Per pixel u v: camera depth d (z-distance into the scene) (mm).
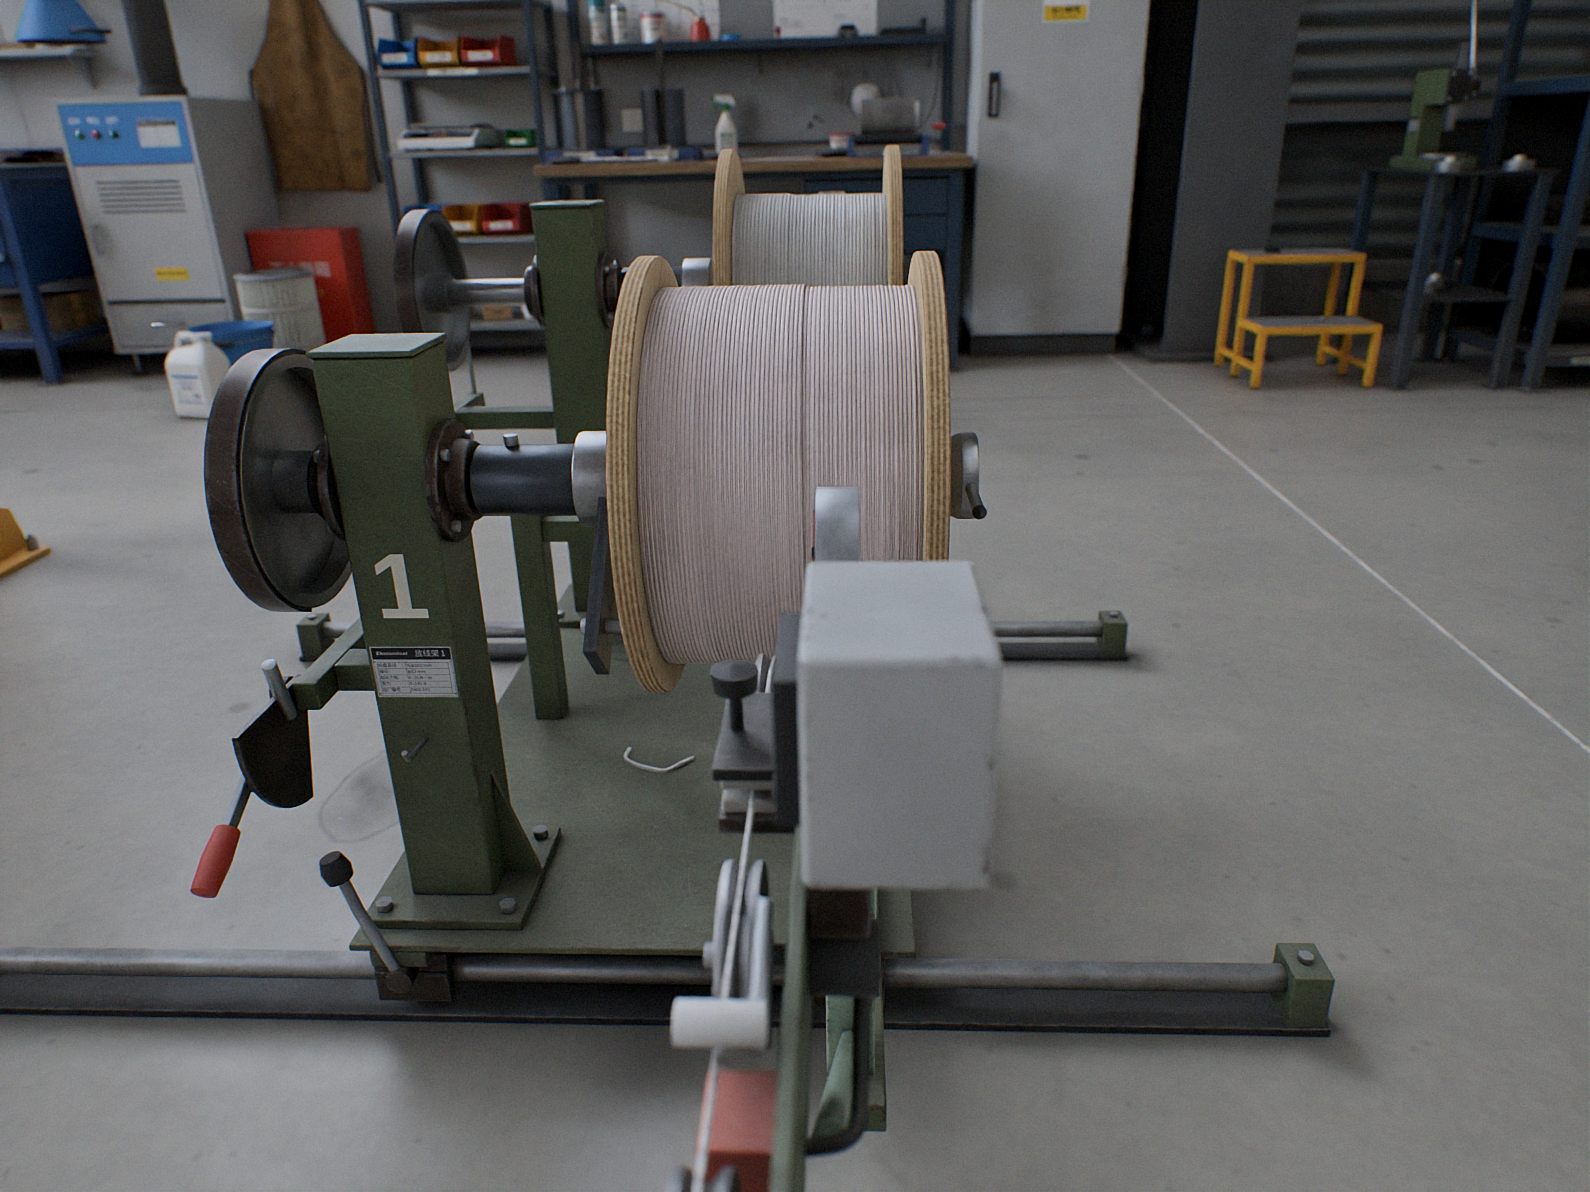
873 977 528
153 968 1189
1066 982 1138
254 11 4627
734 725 632
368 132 4792
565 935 1124
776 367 861
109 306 4541
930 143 4703
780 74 4591
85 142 4292
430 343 986
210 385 3830
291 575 1049
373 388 958
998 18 4120
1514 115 4001
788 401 851
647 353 873
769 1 4488
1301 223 4947
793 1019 446
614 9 4418
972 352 4633
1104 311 4514
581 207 1615
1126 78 4178
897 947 1096
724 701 1585
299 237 4608
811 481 848
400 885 1187
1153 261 4851
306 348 4473
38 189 4503
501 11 4584
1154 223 4790
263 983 1226
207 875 945
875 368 859
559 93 4149
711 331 883
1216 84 4056
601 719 1544
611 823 1307
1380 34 4645
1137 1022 1142
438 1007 1185
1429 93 3831
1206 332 4402
